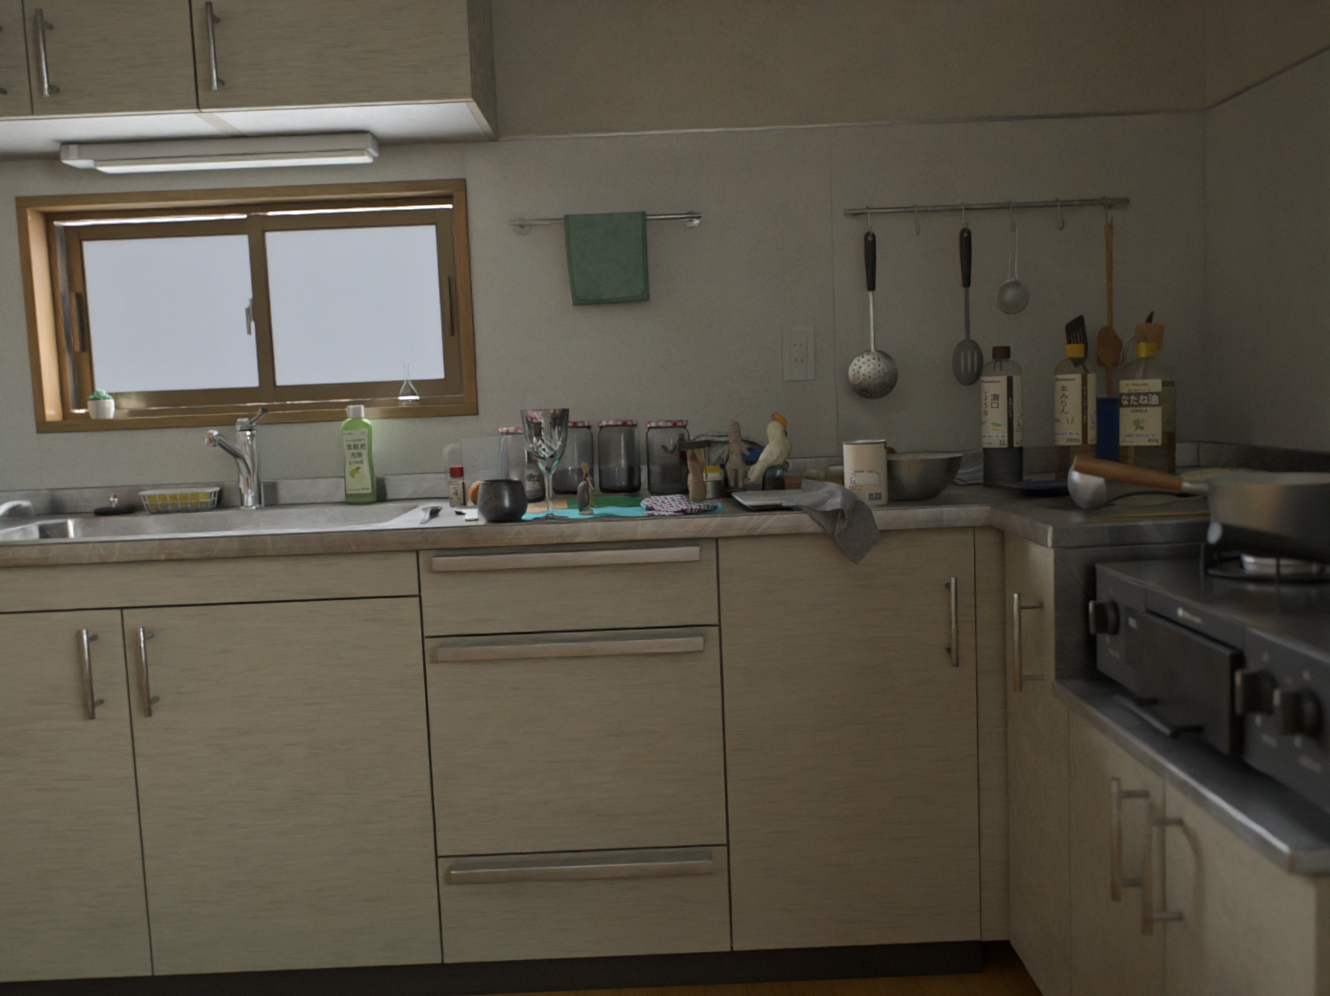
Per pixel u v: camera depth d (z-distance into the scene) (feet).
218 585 6.655
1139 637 4.915
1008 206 8.360
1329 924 3.558
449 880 6.828
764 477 7.514
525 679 6.719
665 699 6.735
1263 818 3.785
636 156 8.439
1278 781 4.118
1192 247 8.527
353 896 6.834
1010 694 6.648
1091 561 5.586
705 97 8.412
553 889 6.838
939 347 8.583
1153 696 4.799
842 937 6.877
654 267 8.514
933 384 8.608
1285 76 7.368
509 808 6.790
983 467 8.258
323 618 6.677
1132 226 8.510
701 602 6.683
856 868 6.838
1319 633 3.853
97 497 8.569
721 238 8.498
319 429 8.608
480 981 7.110
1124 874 5.045
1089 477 5.894
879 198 8.478
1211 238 8.421
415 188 8.420
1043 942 6.195
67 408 8.803
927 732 6.764
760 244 8.504
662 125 8.429
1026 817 6.400
